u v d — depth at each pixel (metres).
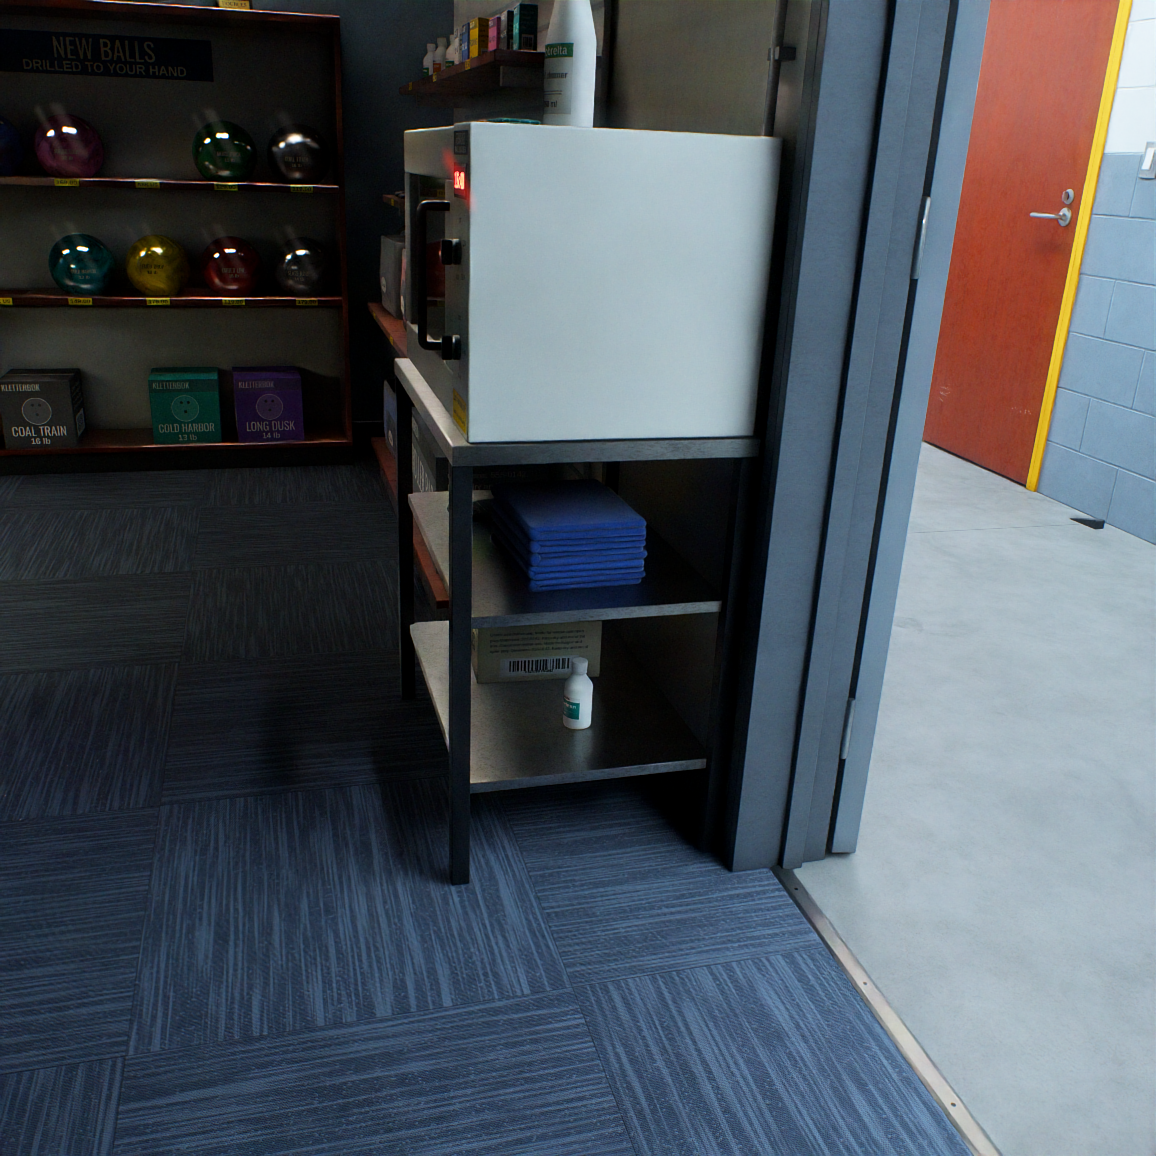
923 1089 1.433
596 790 2.086
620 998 1.569
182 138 3.838
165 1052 1.440
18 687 2.378
